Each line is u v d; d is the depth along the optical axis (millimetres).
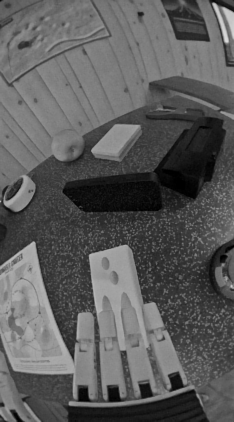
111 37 624
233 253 134
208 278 169
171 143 312
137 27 555
